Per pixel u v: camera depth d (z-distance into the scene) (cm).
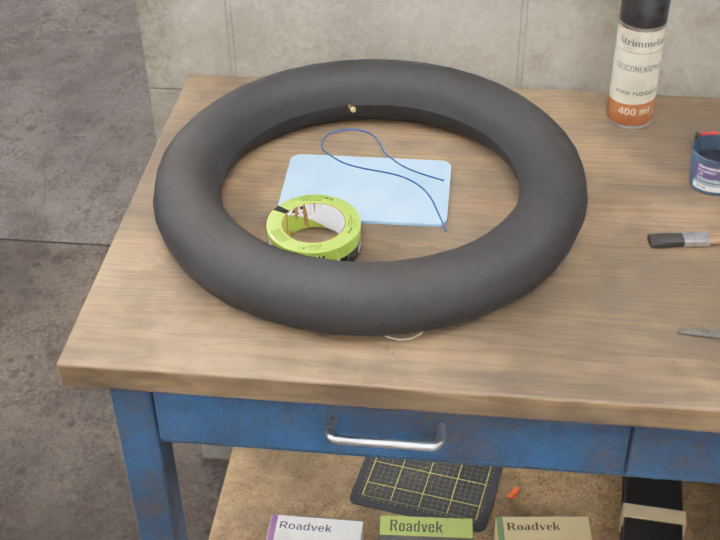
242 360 133.0
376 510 202.4
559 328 136.4
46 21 394.2
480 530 198.5
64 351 134.6
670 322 136.9
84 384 134.5
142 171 323.8
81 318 139.0
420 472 208.6
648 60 162.7
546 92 177.7
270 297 132.5
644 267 144.9
